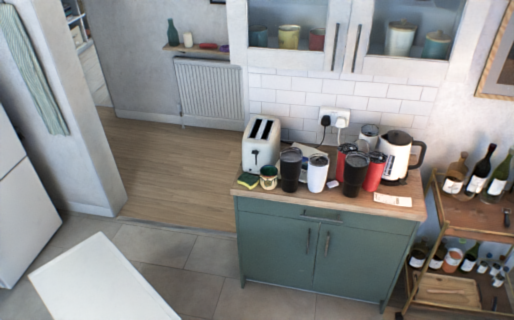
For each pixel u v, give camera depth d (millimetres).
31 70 1985
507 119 1656
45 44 1906
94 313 1385
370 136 1716
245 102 1883
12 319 2160
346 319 2151
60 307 1402
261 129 1723
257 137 1673
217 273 2402
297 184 1649
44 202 2490
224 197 2947
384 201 1610
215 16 2991
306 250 1863
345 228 1757
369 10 1211
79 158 2447
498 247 2183
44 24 1862
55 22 1936
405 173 1688
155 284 2348
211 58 3203
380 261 1861
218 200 2921
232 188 1690
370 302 2226
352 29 1262
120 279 1499
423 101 1680
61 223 2690
